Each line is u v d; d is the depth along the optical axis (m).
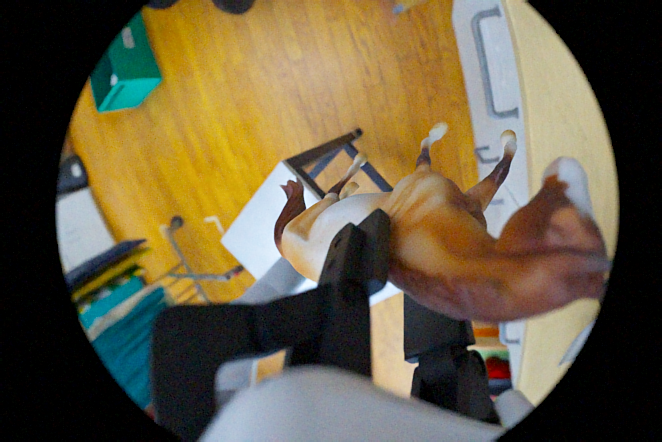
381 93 0.965
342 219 0.133
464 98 0.864
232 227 0.711
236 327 0.052
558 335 0.290
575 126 0.200
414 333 0.103
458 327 0.087
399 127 0.994
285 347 0.053
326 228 0.137
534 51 0.190
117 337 0.983
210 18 1.083
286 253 0.159
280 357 2.158
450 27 0.783
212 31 1.109
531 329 0.302
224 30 1.086
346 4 0.869
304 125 1.145
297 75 1.057
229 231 0.724
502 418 0.052
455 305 0.064
